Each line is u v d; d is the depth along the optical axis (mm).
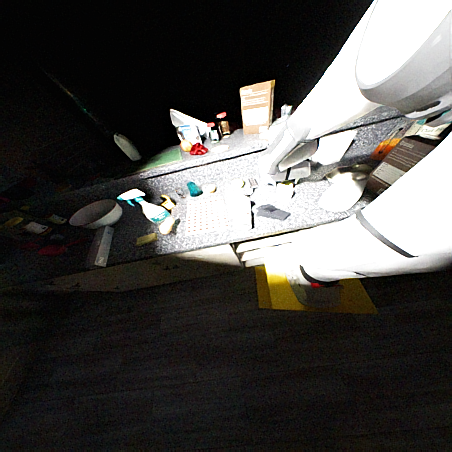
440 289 971
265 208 609
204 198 789
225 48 3852
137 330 1170
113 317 1281
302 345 919
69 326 1304
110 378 997
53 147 1914
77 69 2932
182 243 595
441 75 81
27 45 1995
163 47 3686
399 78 90
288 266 591
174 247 589
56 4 2025
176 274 1056
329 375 814
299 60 4264
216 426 772
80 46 2835
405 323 894
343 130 720
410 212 136
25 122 1703
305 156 406
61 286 857
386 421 685
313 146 384
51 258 699
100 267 585
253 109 697
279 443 701
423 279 1026
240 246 846
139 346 1092
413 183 129
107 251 641
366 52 97
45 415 935
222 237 575
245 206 599
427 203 122
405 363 790
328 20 3698
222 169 820
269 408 778
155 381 941
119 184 806
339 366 829
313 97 218
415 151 420
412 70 84
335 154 726
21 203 790
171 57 3850
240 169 839
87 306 1404
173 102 4749
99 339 1181
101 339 1178
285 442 700
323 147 678
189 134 770
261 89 619
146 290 1395
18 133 1599
